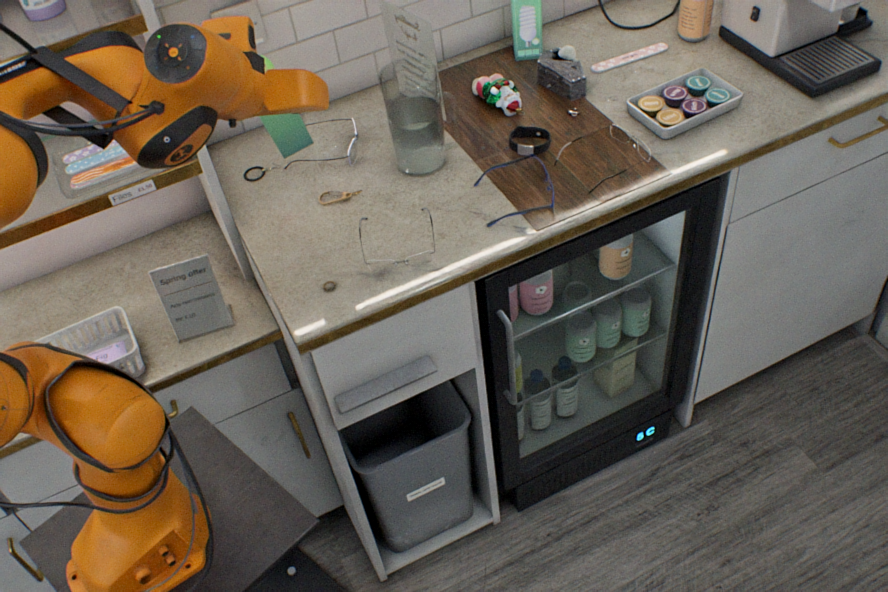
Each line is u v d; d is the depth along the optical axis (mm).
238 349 1553
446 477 1866
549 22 1893
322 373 1417
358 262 1442
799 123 1566
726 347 2025
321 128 1713
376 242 1470
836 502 2022
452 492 1924
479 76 1774
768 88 1647
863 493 2030
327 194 1572
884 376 2245
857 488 2040
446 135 1653
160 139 983
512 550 2032
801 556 1943
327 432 1551
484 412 1739
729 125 1583
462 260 1419
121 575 1200
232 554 1274
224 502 1336
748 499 2053
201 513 1295
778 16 1598
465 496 1965
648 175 1509
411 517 1916
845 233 1929
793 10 1600
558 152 1578
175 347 1562
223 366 1582
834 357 2303
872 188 1855
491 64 1799
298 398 1734
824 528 1982
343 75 1748
